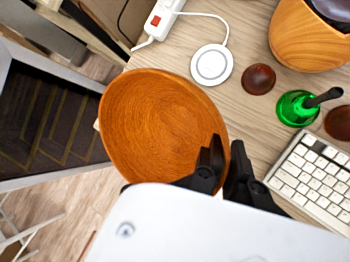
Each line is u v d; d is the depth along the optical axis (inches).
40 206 59.58
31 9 39.41
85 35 33.40
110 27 24.27
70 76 26.40
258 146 14.85
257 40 15.10
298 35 10.85
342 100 13.32
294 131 14.14
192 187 3.55
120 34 26.37
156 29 16.36
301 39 10.86
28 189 61.33
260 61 14.99
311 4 9.68
